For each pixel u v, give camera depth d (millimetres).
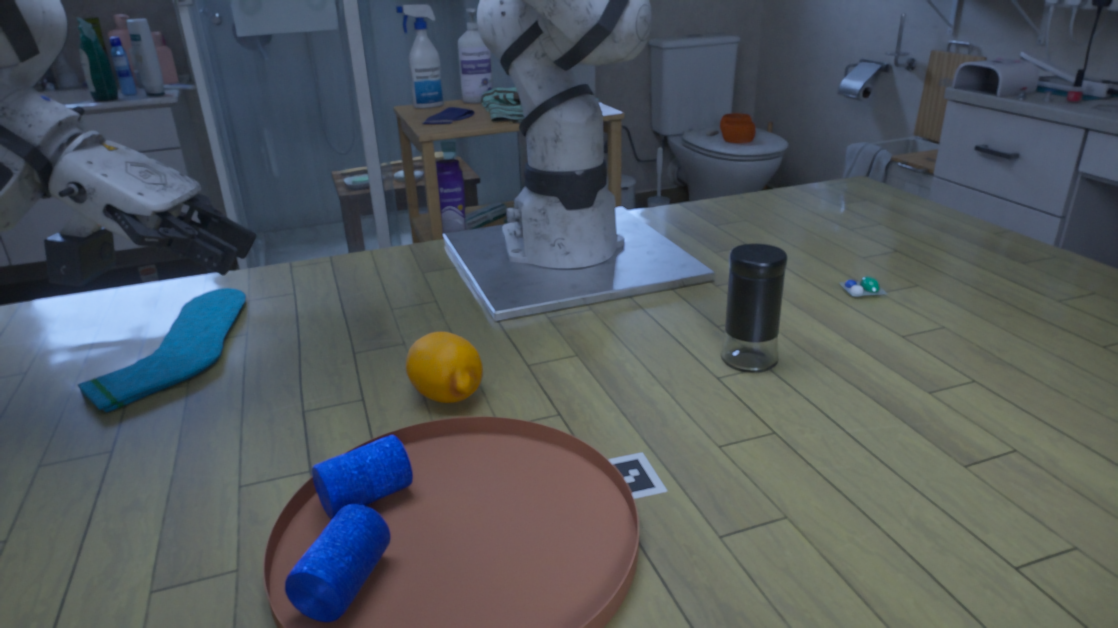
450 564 597
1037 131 1834
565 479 687
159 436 776
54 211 2423
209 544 630
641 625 539
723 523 630
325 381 863
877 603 549
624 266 1098
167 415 811
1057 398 777
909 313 961
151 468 727
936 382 813
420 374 779
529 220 1096
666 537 617
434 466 711
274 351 933
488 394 825
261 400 831
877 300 998
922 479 671
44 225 2429
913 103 2732
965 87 2019
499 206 2178
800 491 662
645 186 3647
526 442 740
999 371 828
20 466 738
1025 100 1865
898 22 2731
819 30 3136
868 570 578
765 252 811
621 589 550
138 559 617
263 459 734
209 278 1153
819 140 3258
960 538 604
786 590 563
